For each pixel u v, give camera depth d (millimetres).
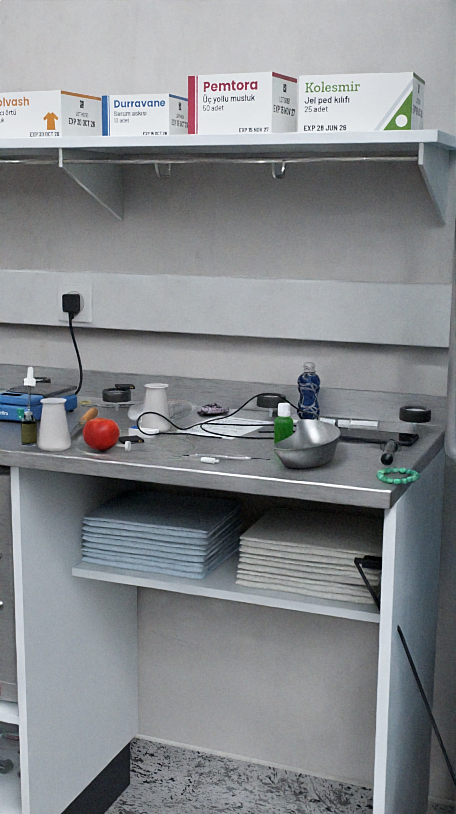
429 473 1882
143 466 1734
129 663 2378
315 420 1899
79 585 2125
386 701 1691
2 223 2350
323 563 1925
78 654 2144
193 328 2173
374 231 2042
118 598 2298
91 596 2178
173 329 2191
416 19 1942
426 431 2000
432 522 1955
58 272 2269
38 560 1965
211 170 2144
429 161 1788
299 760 2316
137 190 2213
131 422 2064
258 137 1817
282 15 2033
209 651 2351
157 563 2050
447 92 1945
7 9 2250
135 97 1968
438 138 1710
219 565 2105
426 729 2081
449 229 1988
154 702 2431
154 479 1730
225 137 1839
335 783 2289
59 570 2043
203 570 2020
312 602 1913
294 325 2090
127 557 2076
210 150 2027
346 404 2110
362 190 2036
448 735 2174
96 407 2213
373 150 1989
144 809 2336
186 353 2239
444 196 1950
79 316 2258
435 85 1950
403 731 1838
